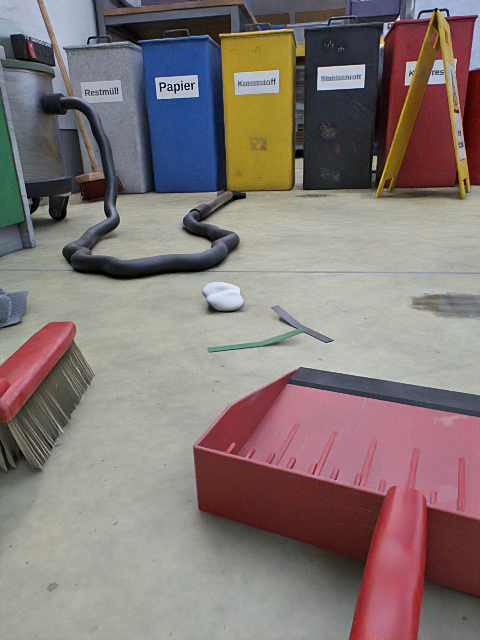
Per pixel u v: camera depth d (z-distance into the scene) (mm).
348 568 255
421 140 1980
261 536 278
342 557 262
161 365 498
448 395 414
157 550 271
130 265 812
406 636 162
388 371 466
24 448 337
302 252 968
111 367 498
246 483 274
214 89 2111
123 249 1061
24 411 350
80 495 316
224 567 259
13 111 1213
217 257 875
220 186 2291
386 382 443
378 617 167
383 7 2284
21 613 237
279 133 2059
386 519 217
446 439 353
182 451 357
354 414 389
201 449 280
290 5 5942
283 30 1912
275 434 367
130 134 2163
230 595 243
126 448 364
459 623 224
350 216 1382
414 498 230
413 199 1690
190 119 2098
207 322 612
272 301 681
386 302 659
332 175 2087
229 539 277
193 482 324
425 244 995
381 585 179
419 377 452
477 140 2003
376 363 484
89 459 352
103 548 274
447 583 241
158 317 636
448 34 1661
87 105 1271
